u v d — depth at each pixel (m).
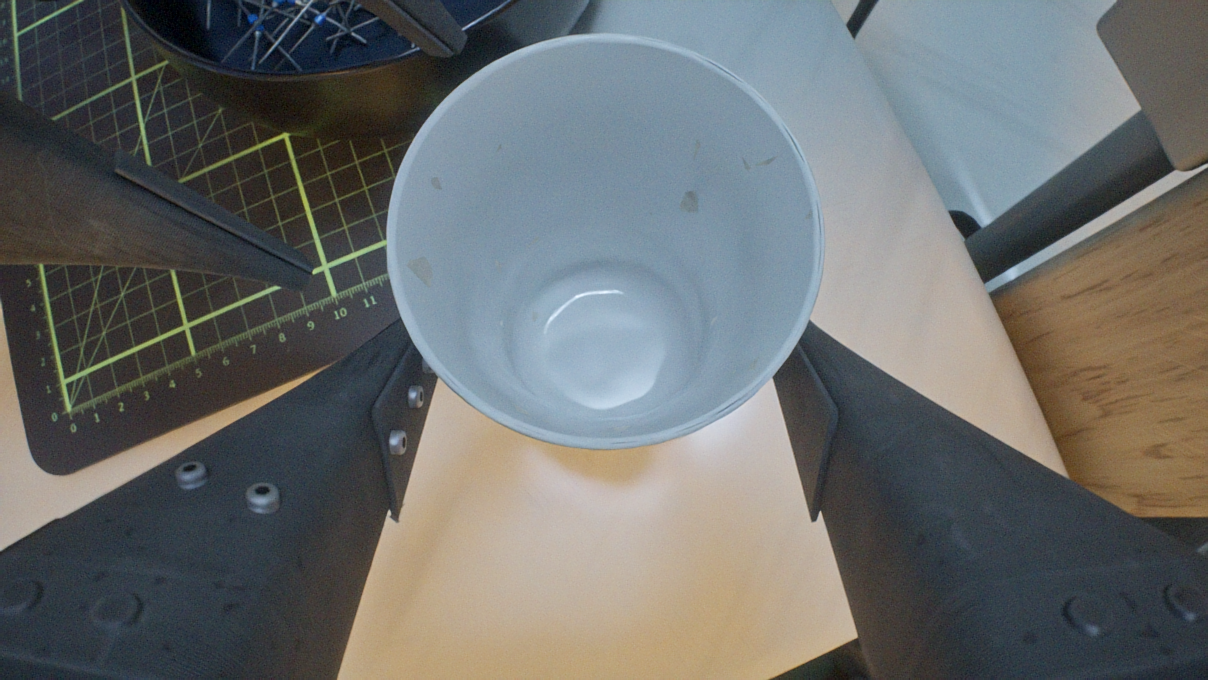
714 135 0.129
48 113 0.243
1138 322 0.185
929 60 0.503
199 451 0.082
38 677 0.053
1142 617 0.057
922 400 0.097
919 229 0.240
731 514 0.221
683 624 0.215
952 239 0.241
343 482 0.086
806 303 0.110
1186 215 0.156
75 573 0.061
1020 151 0.492
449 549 0.218
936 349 0.232
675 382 0.209
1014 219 0.276
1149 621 0.057
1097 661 0.054
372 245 0.233
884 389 0.100
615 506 0.221
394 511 0.105
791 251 0.119
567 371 0.211
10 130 0.086
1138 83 0.157
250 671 0.060
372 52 0.239
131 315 0.228
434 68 0.192
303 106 0.196
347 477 0.087
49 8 0.252
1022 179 0.488
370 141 0.240
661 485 0.223
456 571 0.217
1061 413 0.236
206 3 0.241
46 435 0.220
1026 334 0.241
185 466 0.076
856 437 0.092
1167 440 0.187
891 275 0.236
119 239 0.100
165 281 0.230
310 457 0.083
